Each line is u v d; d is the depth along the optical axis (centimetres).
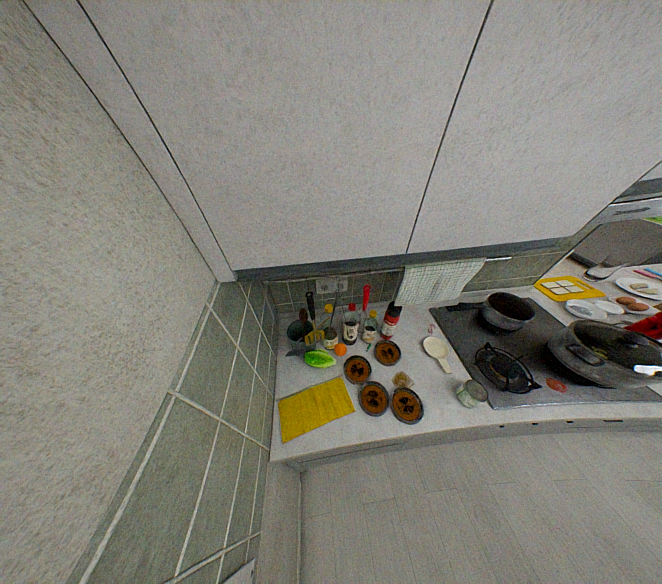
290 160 31.5
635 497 134.8
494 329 104.2
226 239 39.2
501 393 85.3
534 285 128.1
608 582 116.4
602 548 122.0
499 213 44.1
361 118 29.3
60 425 19.2
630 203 48.0
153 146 28.7
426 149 33.3
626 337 80.0
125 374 24.0
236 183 32.7
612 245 245.1
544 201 43.8
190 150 29.3
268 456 72.2
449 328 106.4
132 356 24.9
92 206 22.9
